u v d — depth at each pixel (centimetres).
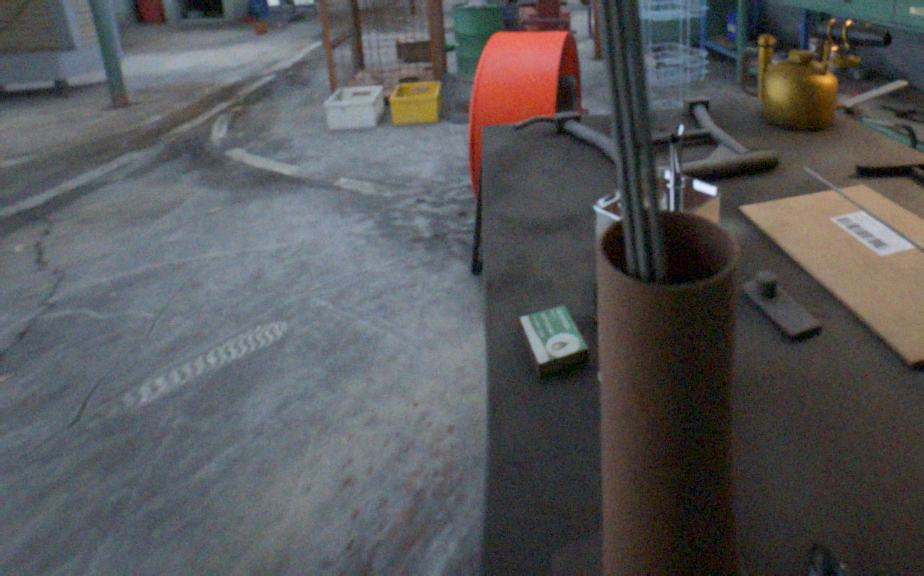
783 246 52.2
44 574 105.2
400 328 136.0
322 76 398.6
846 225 55.7
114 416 123.5
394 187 216.3
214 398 121.1
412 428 108.7
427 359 125.6
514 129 81.4
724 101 322.7
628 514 20.8
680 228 23.8
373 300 146.9
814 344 39.8
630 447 20.3
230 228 185.2
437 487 99.0
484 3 379.1
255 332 136.4
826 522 29.3
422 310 142.9
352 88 307.5
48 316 155.4
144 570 100.6
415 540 93.7
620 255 23.3
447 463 102.1
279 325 138.1
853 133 82.9
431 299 147.4
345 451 106.3
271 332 135.9
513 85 148.2
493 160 74.7
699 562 20.4
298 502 101.0
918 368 37.7
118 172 236.0
